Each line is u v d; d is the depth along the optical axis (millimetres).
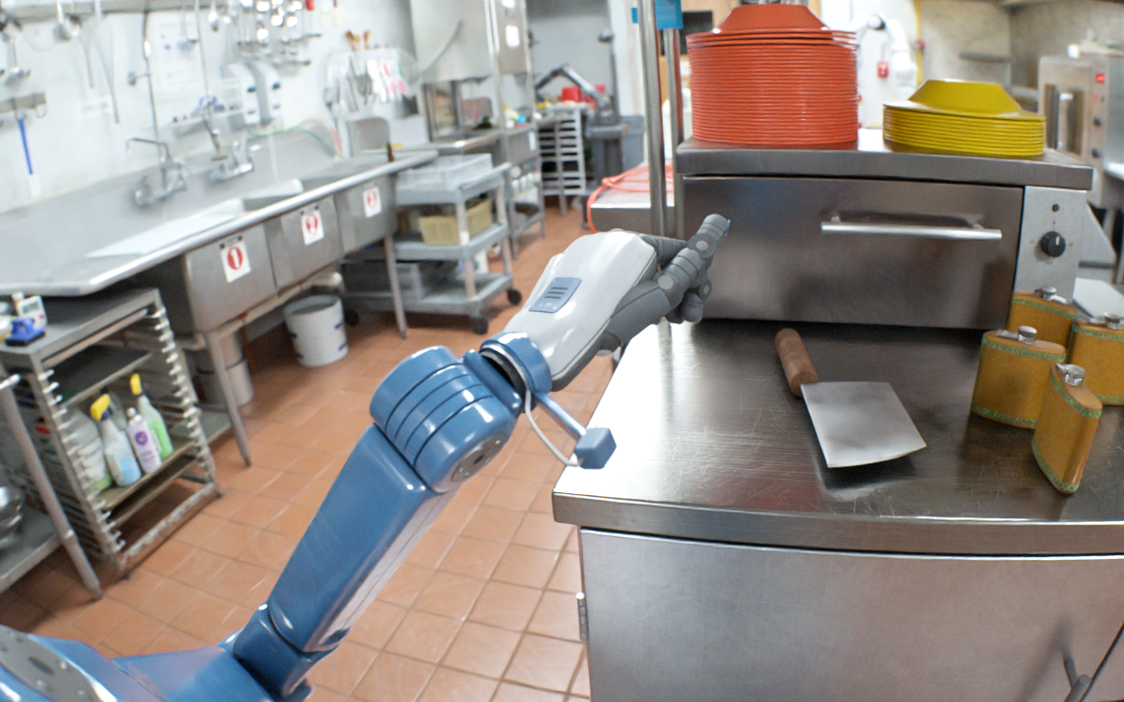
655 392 782
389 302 3558
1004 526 483
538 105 6092
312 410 2803
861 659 591
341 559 501
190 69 2731
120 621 1601
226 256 2192
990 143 740
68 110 2136
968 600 525
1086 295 885
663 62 6477
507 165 3447
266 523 2052
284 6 3296
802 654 610
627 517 602
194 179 2778
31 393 1771
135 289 1940
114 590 1724
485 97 5849
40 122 2019
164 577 1795
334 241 2803
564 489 619
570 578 1737
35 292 1700
